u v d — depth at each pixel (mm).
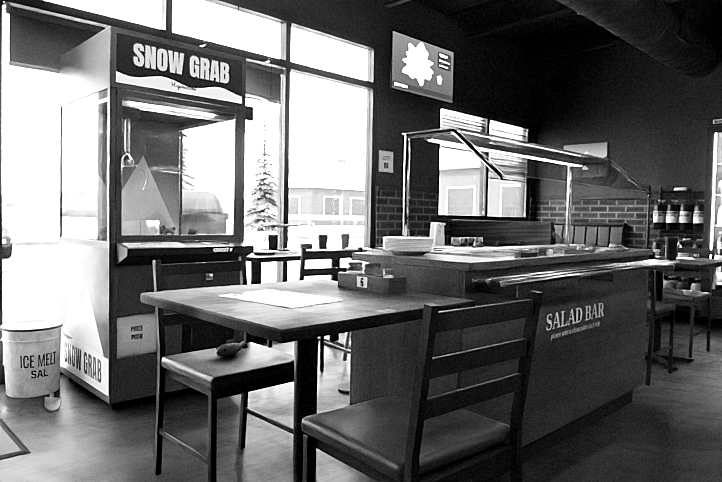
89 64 2971
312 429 1466
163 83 2958
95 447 2424
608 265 2651
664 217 5954
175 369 2033
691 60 5047
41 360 3071
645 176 6395
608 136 6688
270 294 1832
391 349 2193
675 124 6162
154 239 2960
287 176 4640
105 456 2337
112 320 2827
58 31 3428
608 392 2842
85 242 3040
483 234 5810
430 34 5792
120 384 2865
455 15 5881
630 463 2363
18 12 3242
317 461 2337
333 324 1387
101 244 2872
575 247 3364
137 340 2938
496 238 5700
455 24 6074
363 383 2306
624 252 2858
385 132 5390
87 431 2600
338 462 2332
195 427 2683
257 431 2651
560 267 2427
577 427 2702
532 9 5756
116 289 2833
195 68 3079
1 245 3246
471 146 2166
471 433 1411
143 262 2880
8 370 3047
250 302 1672
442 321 1189
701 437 2660
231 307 1574
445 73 5870
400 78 5398
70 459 2299
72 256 3195
